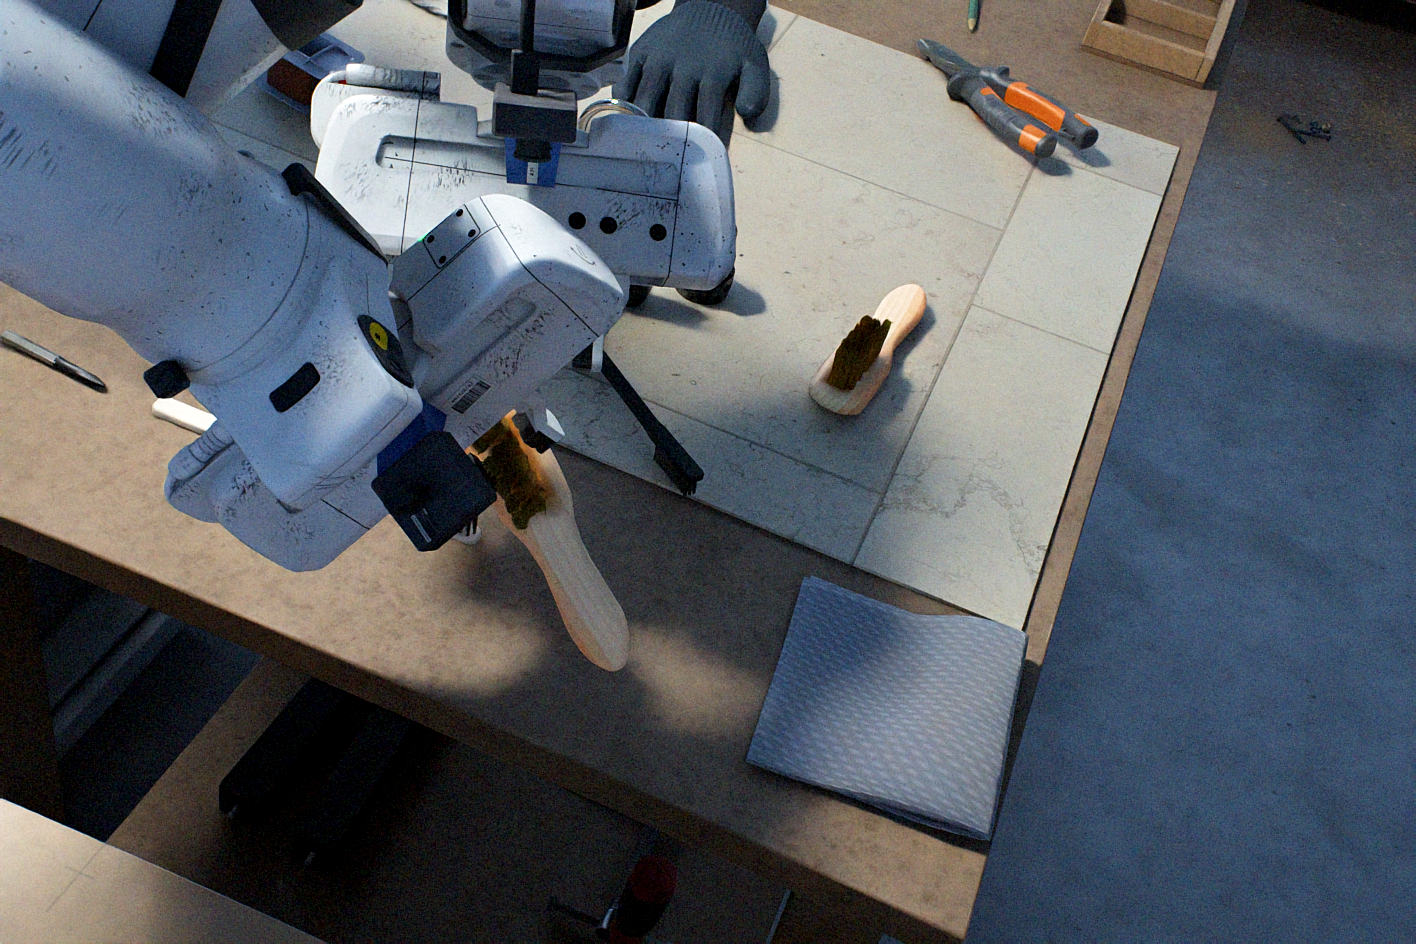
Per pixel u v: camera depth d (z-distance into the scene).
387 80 0.744
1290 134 2.902
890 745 0.772
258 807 1.234
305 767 1.296
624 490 0.889
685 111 1.157
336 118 0.727
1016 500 0.941
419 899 1.234
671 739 0.769
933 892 0.735
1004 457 0.968
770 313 1.031
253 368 0.583
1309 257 2.605
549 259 0.636
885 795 0.757
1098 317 1.097
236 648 1.643
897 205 1.155
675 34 1.215
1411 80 3.139
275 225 0.569
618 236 0.740
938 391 1.004
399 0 1.231
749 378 0.978
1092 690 1.823
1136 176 1.246
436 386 0.669
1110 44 1.381
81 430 0.847
